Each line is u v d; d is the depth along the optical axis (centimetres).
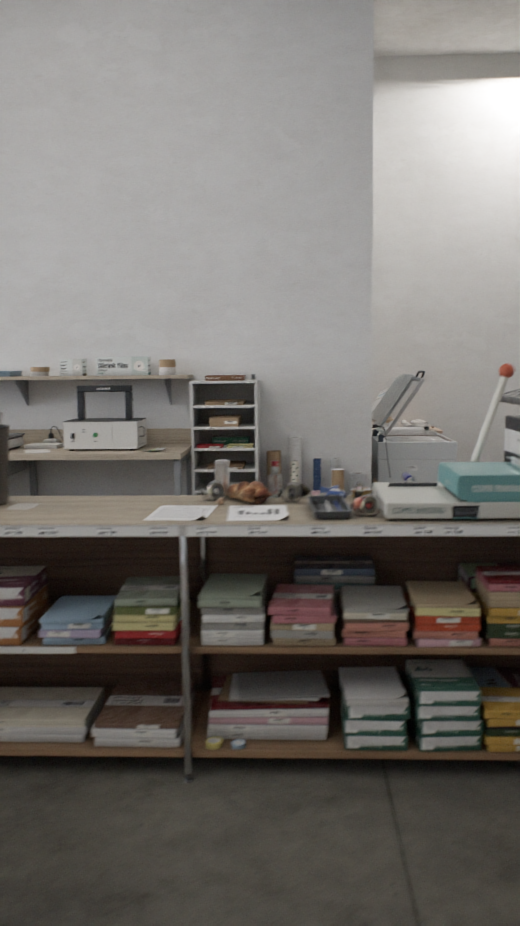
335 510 290.9
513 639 275.6
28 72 529.5
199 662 336.1
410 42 715.0
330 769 288.9
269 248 536.8
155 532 270.0
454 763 292.3
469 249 764.3
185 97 527.6
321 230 534.1
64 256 542.5
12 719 290.0
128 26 523.8
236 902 217.8
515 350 773.6
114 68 527.1
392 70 748.2
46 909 215.7
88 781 282.1
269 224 535.0
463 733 280.0
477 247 763.8
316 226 534.0
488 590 273.7
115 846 243.8
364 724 280.6
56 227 540.5
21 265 544.3
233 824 254.8
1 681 340.4
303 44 521.0
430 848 241.2
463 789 274.4
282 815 259.7
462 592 288.2
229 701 294.1
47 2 523.9
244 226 535.7
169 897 220.1
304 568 307.2
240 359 546.1
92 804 267.3
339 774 285.3
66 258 542.6
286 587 301.3
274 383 547.1
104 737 285.9
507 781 279.4
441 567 327.5
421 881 225.9
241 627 278.6
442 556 327.0
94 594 334.4
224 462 321.1
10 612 279.8
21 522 275.5
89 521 276.1
